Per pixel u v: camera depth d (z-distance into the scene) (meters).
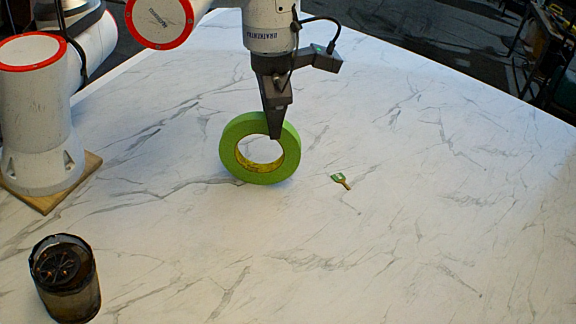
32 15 2.301
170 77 0.964
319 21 1.409
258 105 0.947
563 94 2.401
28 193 0.602
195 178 0.739
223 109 0.909
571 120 2.455
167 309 0.541
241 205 0.714
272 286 0.606
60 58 0.536
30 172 0.588
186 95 0.922
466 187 0.880
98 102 0.842
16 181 0.591
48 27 0.596
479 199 0.858
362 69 1.194
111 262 0.574
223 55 1.091
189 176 0.739
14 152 0.574
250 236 0.668
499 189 0.901
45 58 0.522
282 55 0.598
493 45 4.031
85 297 0.464
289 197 0.752
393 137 0.963
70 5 0.592
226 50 1.115
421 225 0.764
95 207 0.641
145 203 0.672
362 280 0.645
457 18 4.432
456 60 3.395
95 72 2.185
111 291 0.539
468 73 3.244
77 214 0.622
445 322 0.608
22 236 0.563
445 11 4.522
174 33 0.460
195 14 0.454
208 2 0.502
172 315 0.536
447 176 0.895
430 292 0.649
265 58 0.596
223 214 0.691
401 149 0.934
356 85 1.113
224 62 1.064
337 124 0.954
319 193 0.775
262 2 0.539
